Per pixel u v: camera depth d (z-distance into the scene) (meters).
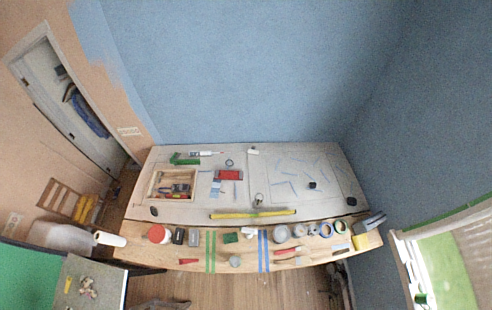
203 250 0.781
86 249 0.961
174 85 0.891
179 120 1.139
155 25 0.578
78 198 1.261
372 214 0.848
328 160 1.248
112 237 0.649
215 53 0.751
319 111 1.111
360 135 1.116
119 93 0.870
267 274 1.257
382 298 0.635
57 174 1.007
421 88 0.523
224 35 0.672
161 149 1.307
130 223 0.843
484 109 0.218
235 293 1.133
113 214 1.561
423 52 0.451
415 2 0.372
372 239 0.774
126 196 1.753
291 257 0.757
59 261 0.572
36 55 0.581
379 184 0.901
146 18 0.538
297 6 0.547
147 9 0.503
